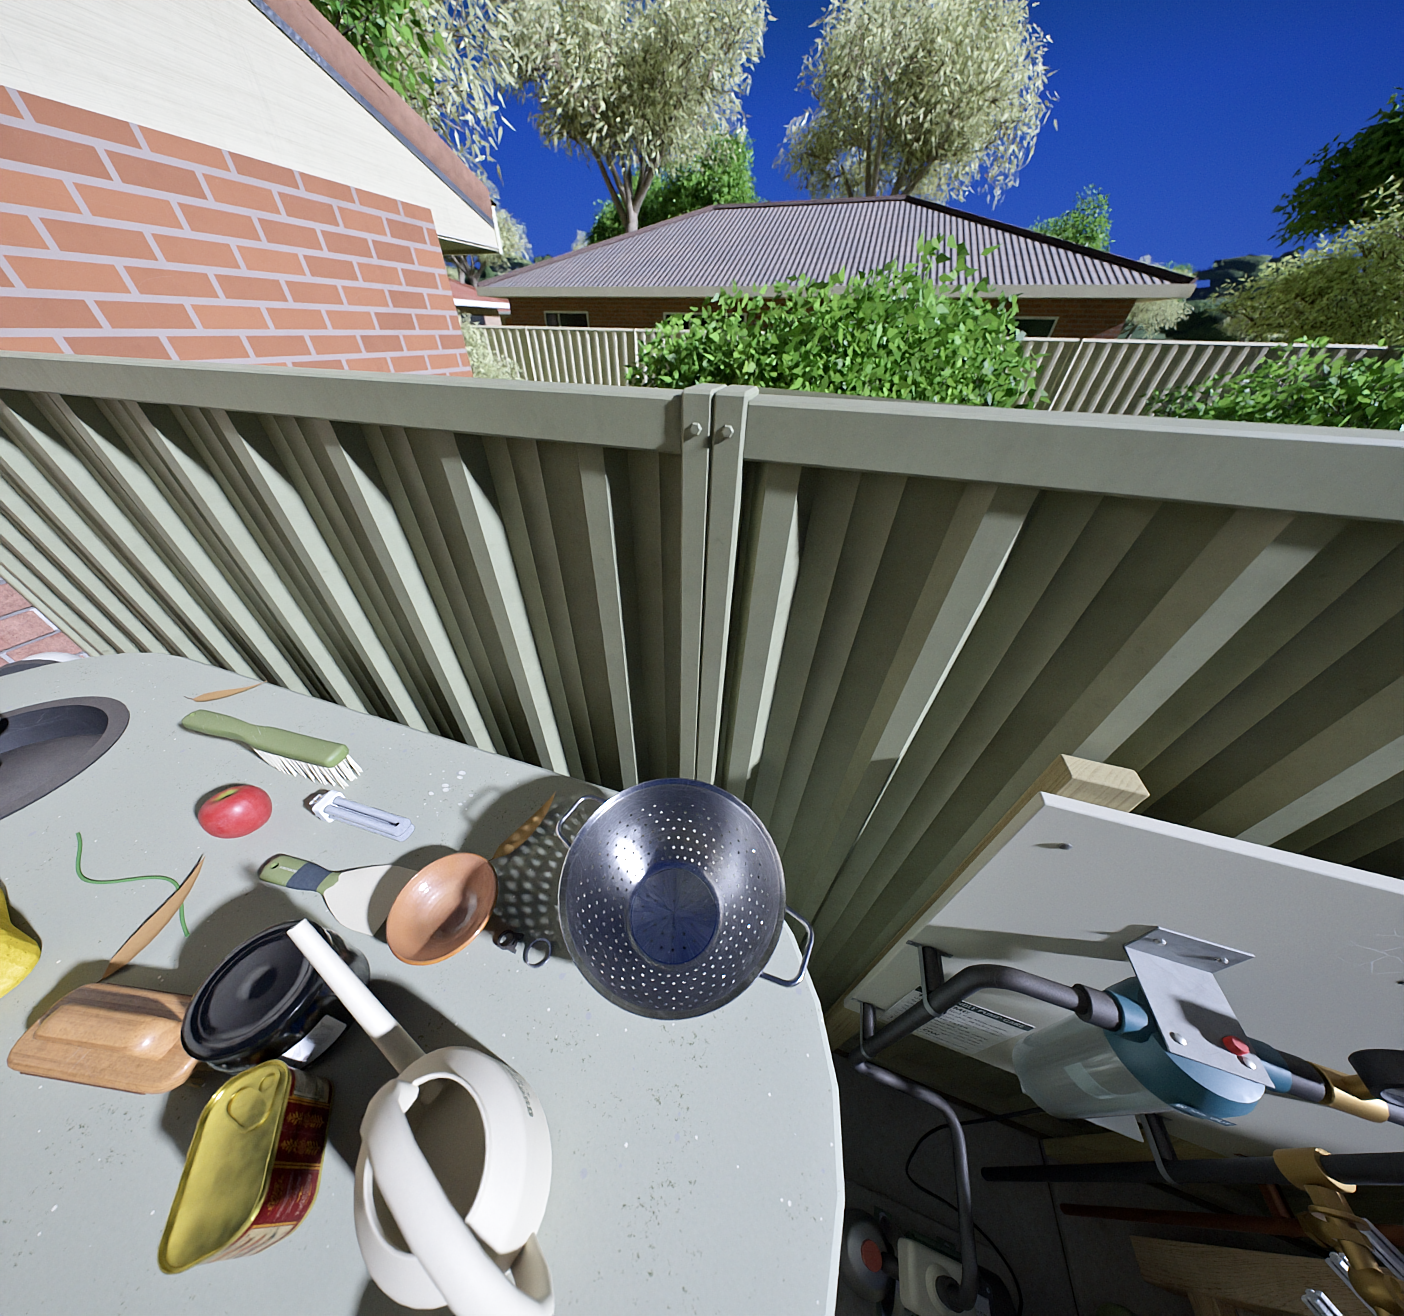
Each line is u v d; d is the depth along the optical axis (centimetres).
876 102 1936.5
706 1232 33.9
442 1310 31.0
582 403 39.7
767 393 38.9
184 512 77.0
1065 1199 113.0
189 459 65.9
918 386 287.4
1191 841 40.8
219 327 149.2
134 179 126.2
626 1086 40.4
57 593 121.4
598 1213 34.6
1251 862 40.0
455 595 66.9
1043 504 35.7
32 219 112.3
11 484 91.4
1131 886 46.6
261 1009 36.9
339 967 36.7
